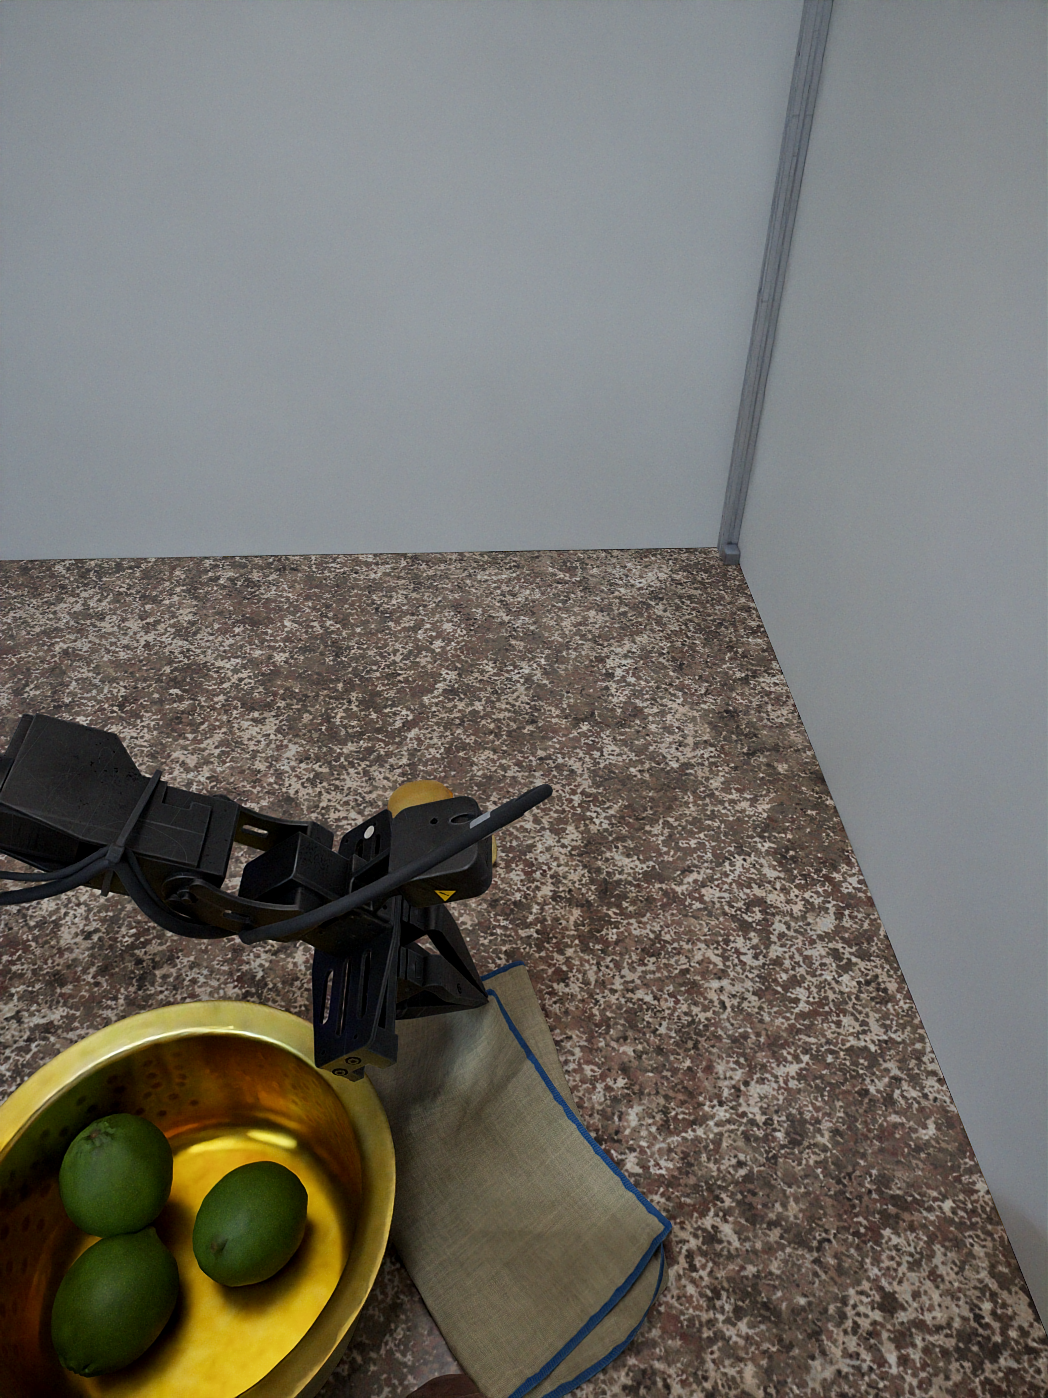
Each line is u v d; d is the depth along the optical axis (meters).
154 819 0.473
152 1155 0.568
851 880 0.826
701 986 0.746
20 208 0.927
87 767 0.475
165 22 0.841
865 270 0.792
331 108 0.890
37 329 1.000
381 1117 0.548
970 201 0.624
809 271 0.921
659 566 1.186
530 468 1.134
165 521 1.150
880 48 0.752
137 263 0.965
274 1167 0.587
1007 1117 0.609
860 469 0.813
